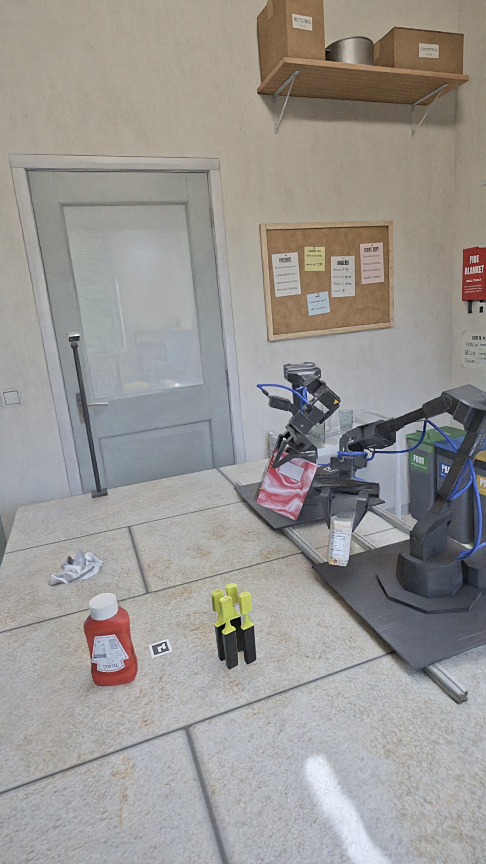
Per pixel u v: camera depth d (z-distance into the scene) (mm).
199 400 2483
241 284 2425
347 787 659
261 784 674
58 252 2117
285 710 793
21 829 642
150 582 1211
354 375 2770
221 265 2371
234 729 766
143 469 2452
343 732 743
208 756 723
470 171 2645
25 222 2036
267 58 2164
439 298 2877
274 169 2370
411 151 2619
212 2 2126
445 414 3072
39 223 2069
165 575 1237
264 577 1188
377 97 2429
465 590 1009
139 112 2108
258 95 2274
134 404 2367
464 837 587
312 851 586
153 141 2151
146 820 639
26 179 2018
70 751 753
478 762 678
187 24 2107
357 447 1128
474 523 2585
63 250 2122
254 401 2577
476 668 845
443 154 2694
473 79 2535
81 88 2013
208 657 930
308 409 1159
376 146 2540
